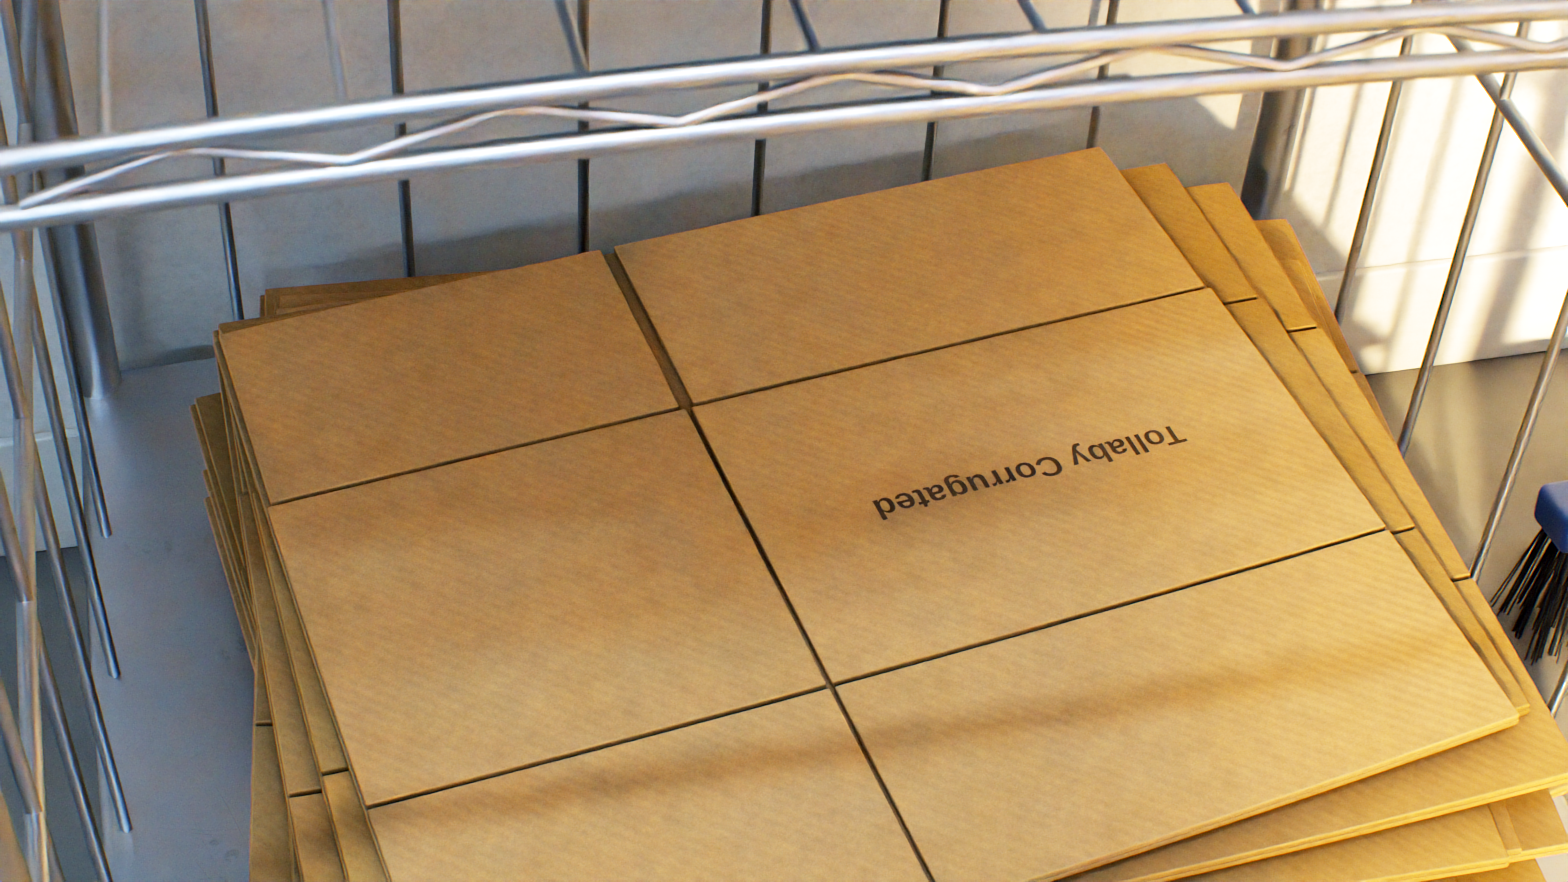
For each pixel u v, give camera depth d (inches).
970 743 35.87
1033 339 42.28
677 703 36.11
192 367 48.51
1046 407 41.08
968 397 41.14
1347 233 56.64
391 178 19.62
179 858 39.97
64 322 41.18
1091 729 36.18
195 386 48.12
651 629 37.11
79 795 33.80
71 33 44.34
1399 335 59.26
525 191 49.94
